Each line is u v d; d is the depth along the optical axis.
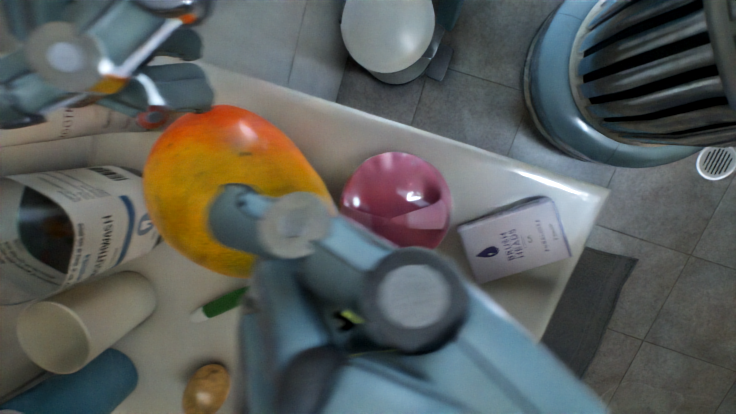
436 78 1.066
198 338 0.392
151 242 0.344
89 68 0.105
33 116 0.109
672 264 1.130
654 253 1.130
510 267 0.312
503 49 1.068
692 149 0.846
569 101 0.853
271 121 0.333
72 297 0.313
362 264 0.089
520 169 0.314
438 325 0.078
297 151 0.290
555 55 0.842
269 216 0.096
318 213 0.094
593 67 0.725
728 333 1.151
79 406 0.341
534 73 0.914
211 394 0.356
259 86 0.328
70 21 0.102
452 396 0.069
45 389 0.335
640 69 0.591
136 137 0.354
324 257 0.089
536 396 0.066
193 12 0.114
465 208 0.327
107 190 0.295
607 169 1.099
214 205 0.101
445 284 0.081
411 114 1.139
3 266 0.281
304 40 0.782
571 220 0.317
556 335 1.215
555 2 1.027
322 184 0.298
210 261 0.261
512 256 0.310
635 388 1.226
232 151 0.246
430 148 0.320
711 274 1.122
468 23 1.066
